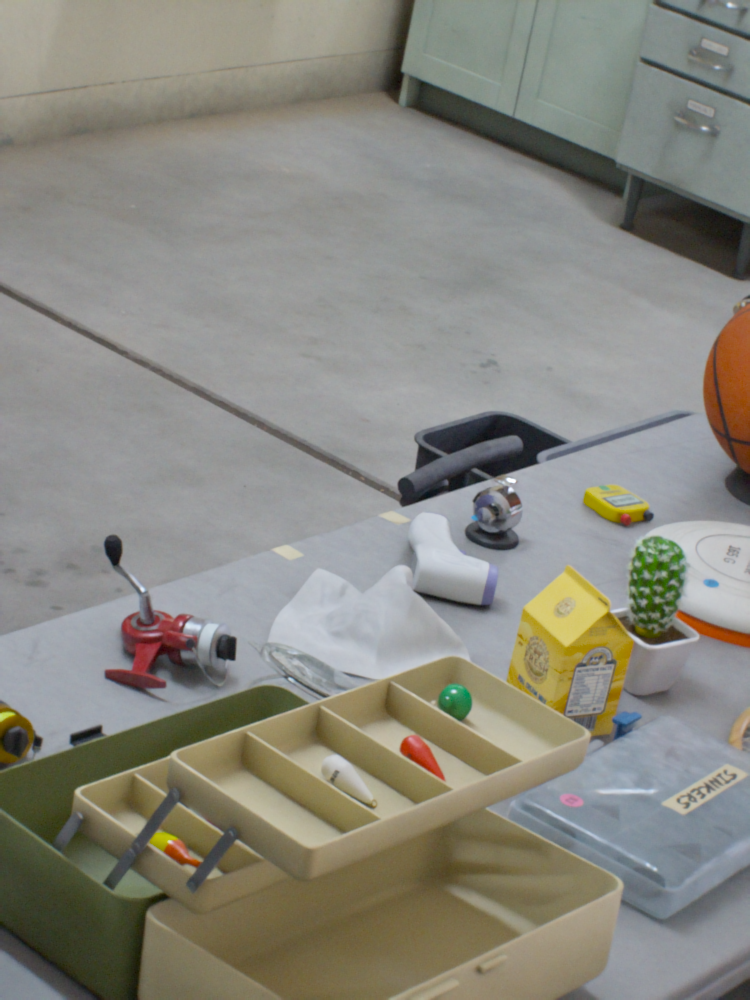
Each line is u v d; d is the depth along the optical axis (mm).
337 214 6362
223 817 1959
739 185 6379
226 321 5587
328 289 5878
